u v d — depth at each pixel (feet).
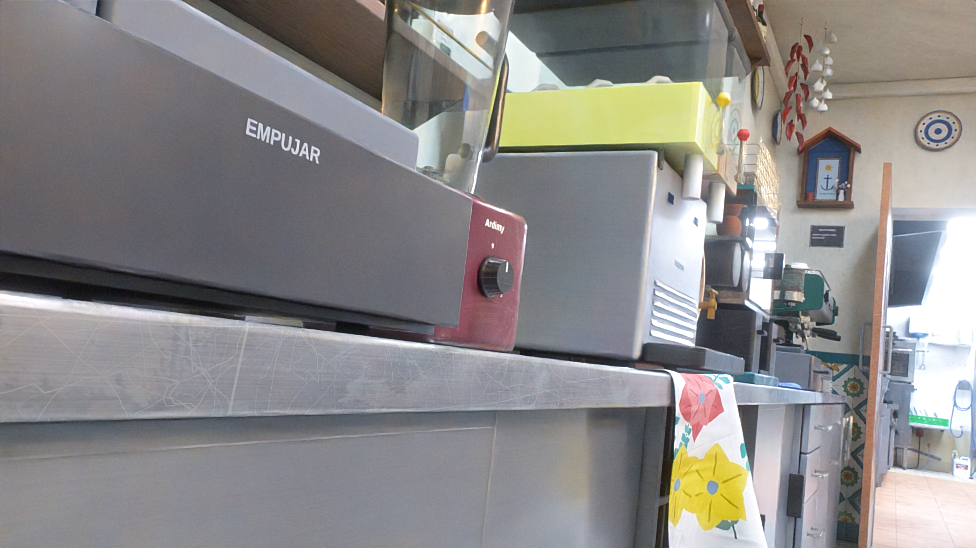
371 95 4.387
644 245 4.193
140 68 1.042
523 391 1.667
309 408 1.059
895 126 17.015
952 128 16.474
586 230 4.347
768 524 5.970
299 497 1.186
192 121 1.122
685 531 2.883
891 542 16.912
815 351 17.126
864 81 17.169
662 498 3.285
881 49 15.517
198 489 1.012
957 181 16.358
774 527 6.303
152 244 1.074
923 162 16.683
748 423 5.181
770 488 5.960
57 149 0.947
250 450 1.090
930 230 19.082
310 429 1.194
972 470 39.908
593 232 4.327
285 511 1.161
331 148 1.395
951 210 16.312
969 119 16.412
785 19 14.697
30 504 0.816
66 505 0.851
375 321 1.661
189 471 0.997
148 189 1.063
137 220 1.051
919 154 16.737
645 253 4.188
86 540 0.875
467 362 1.441
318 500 1.226
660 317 4.420
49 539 0.836
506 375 1.589
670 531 2.832
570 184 4.426
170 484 0.972
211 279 1.169
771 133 17.284
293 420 1.159
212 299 1.264
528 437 2.062
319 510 1.230
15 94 0.900
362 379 1.159
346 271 1.452
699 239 5.209
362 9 3.268
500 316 2.645
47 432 0.823
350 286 1.465
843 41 15.347
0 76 0.884
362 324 1.641
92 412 0.773
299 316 1.555
